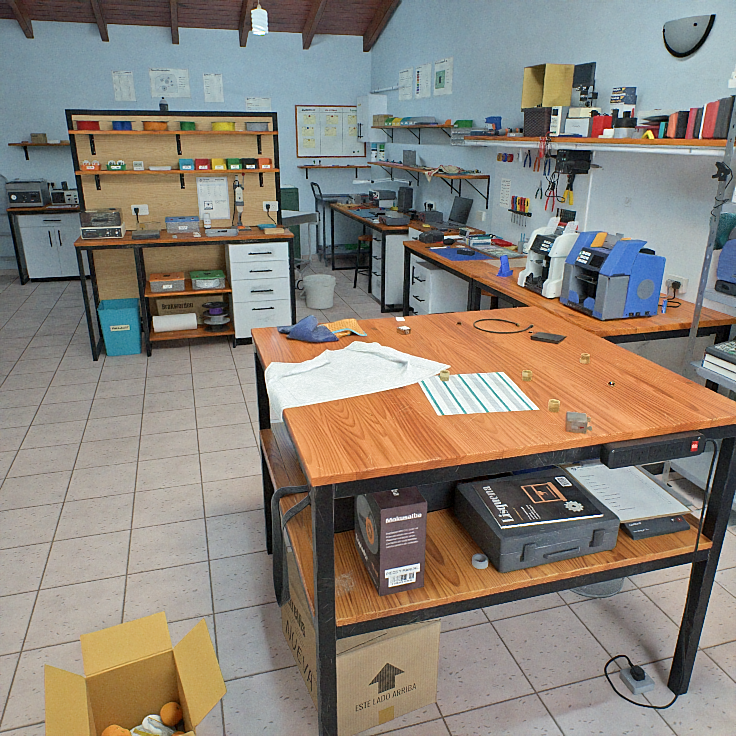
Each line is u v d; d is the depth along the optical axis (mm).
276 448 2137
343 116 7658
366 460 1308
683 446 1472
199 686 1543
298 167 7619
